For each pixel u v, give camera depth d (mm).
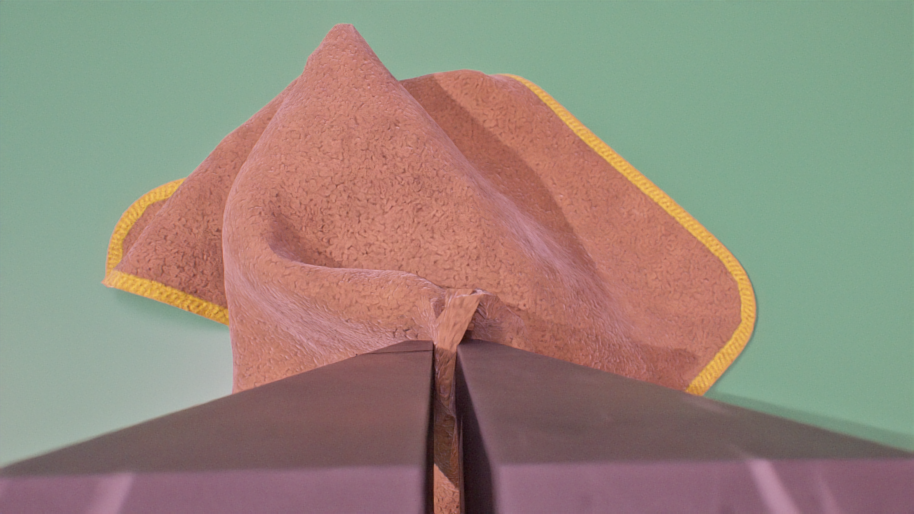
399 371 78
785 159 203
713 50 214
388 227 143
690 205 193
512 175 185
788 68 215
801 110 210
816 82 214
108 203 173
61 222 170
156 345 163
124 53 189
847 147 207
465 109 183
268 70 192
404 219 143
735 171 199
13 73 183
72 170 175
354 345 135
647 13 216
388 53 199
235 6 199
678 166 198
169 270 152
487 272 144
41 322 161
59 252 168
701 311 180
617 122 200
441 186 147
